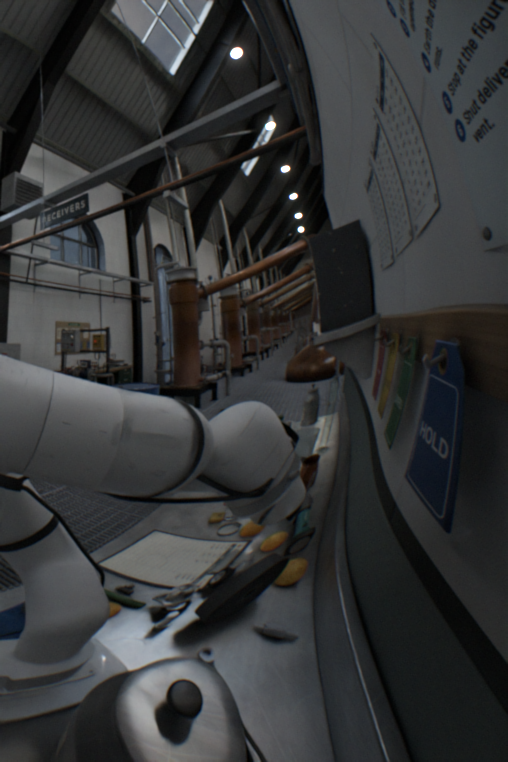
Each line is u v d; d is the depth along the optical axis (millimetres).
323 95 499
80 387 181
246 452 133
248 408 164
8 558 195
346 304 420
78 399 170
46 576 157
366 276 380
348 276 435
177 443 141
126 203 2015
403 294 142
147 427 152
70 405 165
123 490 139
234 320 7239
